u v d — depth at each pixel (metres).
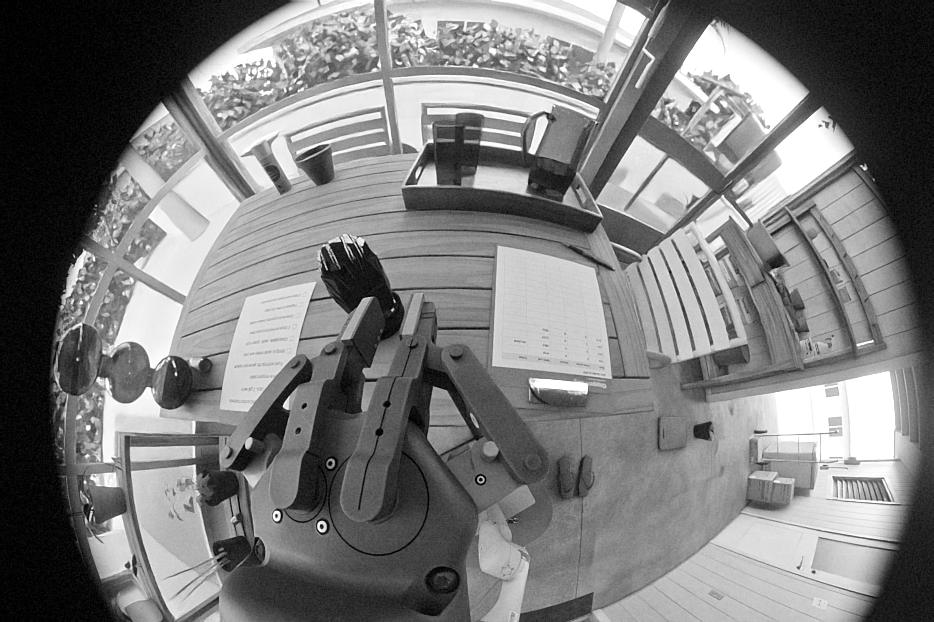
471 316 0.296
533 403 0.285
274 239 0.264
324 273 0.133
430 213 0.323
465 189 0.286
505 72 0.236
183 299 0.279
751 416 1.511
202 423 0.436
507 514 0.661
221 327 0.219
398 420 0.053
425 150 0.309
